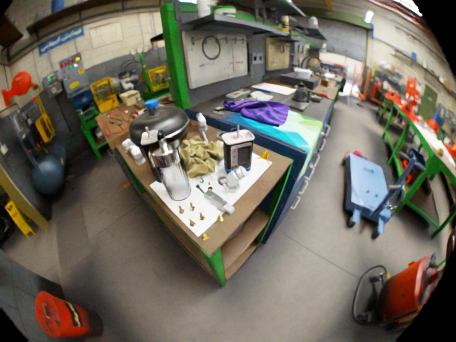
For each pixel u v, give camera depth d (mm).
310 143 465
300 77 1072
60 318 216
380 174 1080
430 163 363
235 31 777
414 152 779
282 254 930
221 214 303
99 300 652
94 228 1174
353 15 2101
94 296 667
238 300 726
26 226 882
